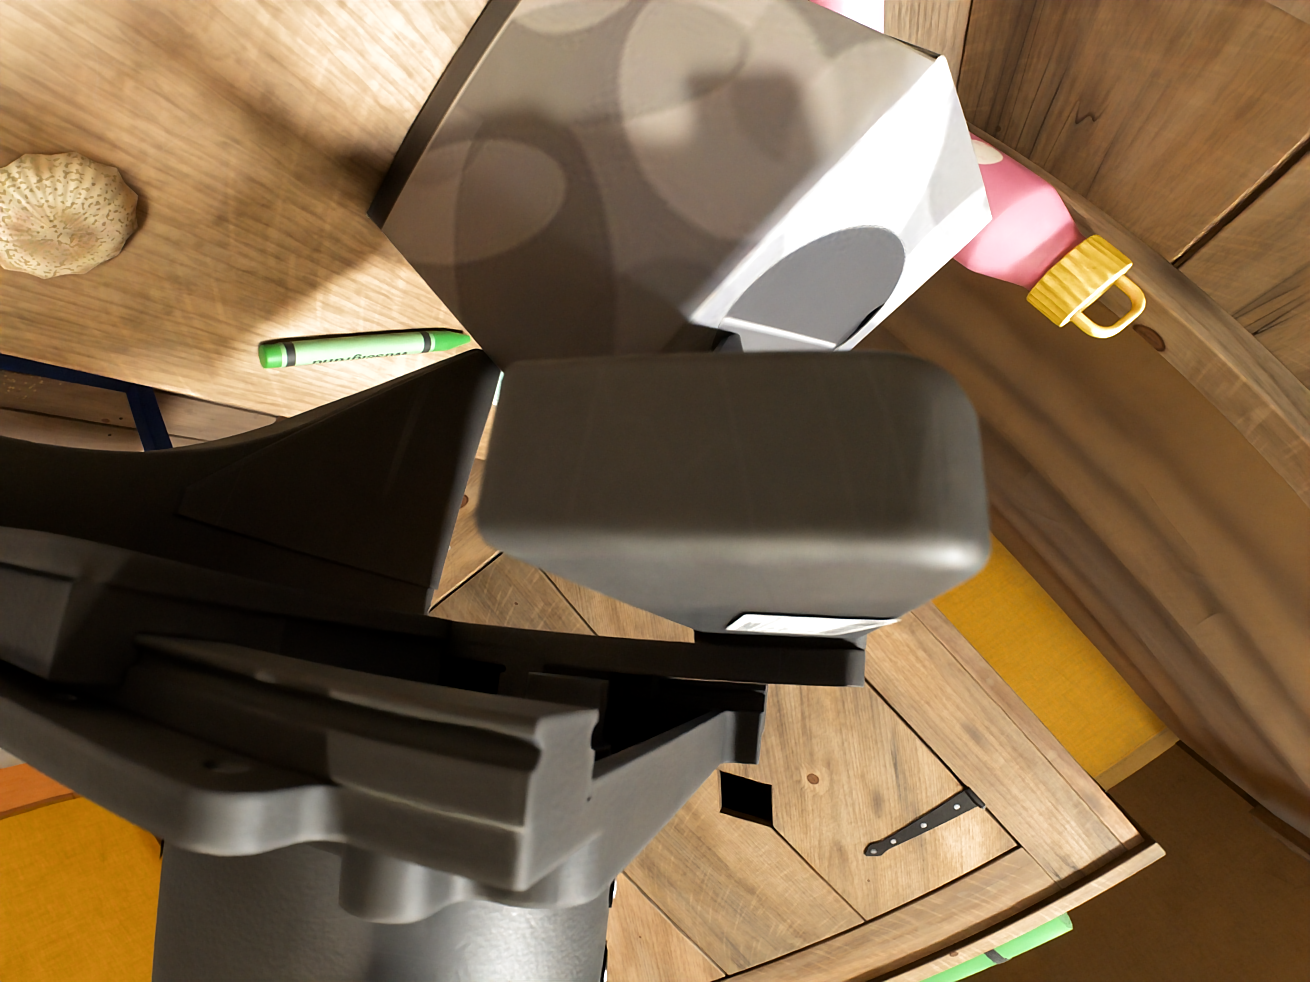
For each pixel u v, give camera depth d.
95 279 0.121
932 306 0.756
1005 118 0.270
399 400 0.115
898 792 0.704
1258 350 0.240
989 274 0.268
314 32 0.105
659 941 0.766
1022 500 1.121
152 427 0.645
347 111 0.130
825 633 0.054
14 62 0.071
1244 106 0.154
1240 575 0.558
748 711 0.094
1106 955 0.961
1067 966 0.998
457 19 0.123
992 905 0.639
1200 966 0.806
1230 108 0.160
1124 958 0.928
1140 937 0.947
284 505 0.088
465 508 0.927
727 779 1.606
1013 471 1.039
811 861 0.722
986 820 0.664
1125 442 0.603
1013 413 0.841
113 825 1.144
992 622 1.528
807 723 0.750
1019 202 0.228
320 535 0.097
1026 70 0.227
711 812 0.771
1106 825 0.613
